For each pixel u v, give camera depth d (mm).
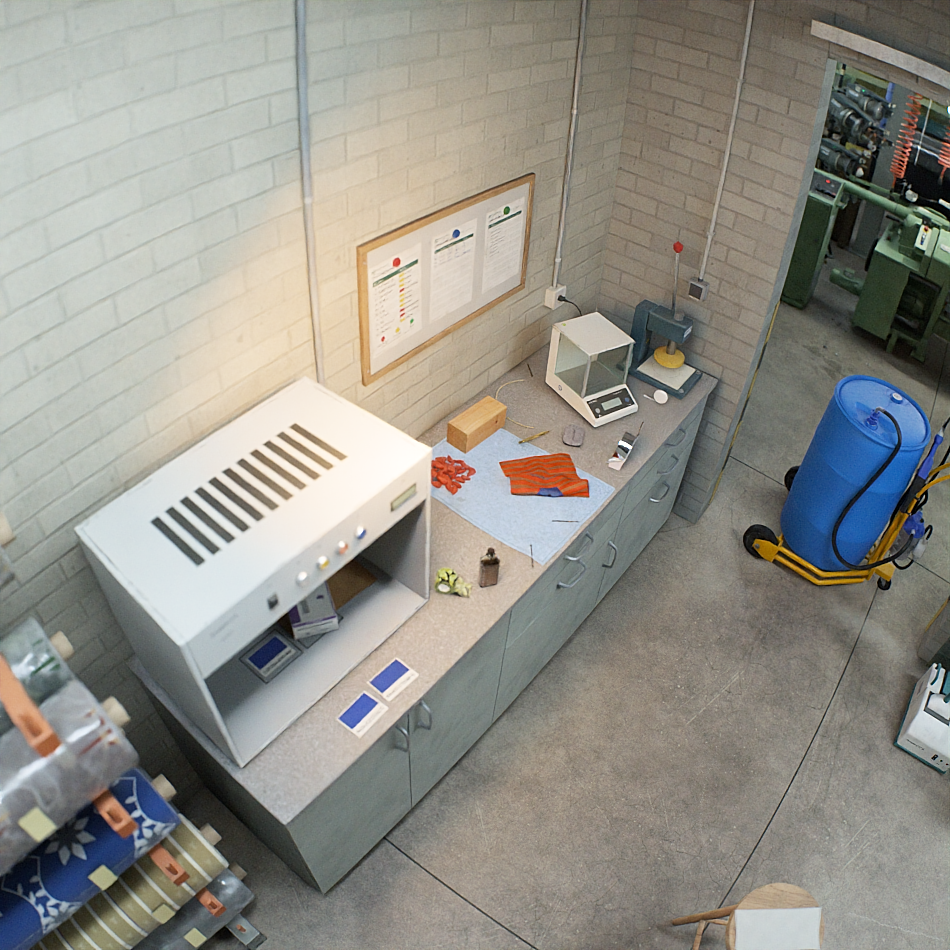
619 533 2742
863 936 1981
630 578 3256
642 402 2714
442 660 1893
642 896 2202
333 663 1844
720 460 3251
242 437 1648
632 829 2397
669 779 2543
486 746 2649
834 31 1766
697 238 2681
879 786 2448
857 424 2692
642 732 2695
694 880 2235
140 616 1376
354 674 1850
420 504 1761
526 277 2585
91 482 1487
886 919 2015
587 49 2147
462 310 2340
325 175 1607
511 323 2661
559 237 2603
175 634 1257
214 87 1238
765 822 2385
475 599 2040
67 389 1326
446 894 2216
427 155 1846
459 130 1890
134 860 1382
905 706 2719
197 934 1805
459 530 2223
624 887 2231
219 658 1357
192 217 1375
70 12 906
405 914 2156
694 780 2535
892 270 4485
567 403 2687
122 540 1409
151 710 2016
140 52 1065
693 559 3344
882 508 2841
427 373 2381
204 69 1195
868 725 2665
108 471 1515
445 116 1815
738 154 2358
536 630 2455
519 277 2522
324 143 1549
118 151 1152
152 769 2147
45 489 1385
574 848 2348
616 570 3021
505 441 2518
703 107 2336
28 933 1159
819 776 2511
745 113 2241
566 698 2808
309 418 1703
